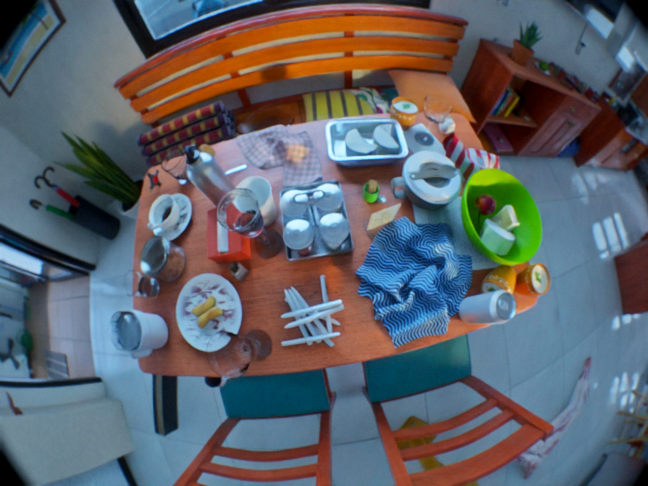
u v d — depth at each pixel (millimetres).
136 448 963
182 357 508
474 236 464
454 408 1068
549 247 1306
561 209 1390
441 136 669
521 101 995
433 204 510
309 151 644
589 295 1171
